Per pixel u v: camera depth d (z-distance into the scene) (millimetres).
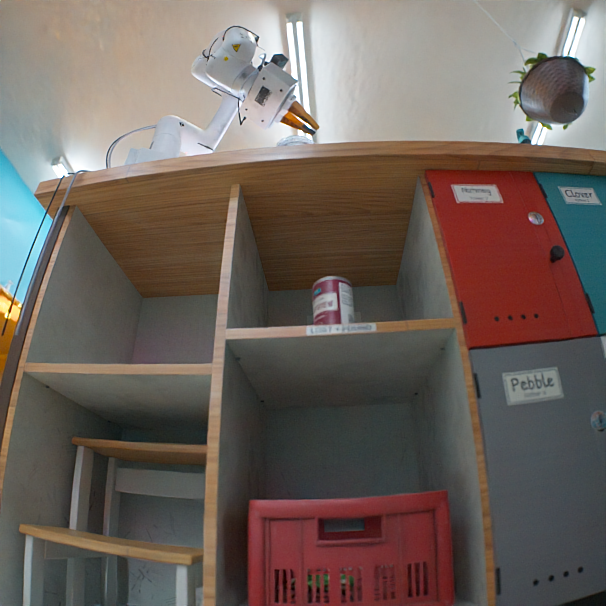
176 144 976
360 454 960
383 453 955
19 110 3092
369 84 3151
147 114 3345
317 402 988
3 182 3535
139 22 2563
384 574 767
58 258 800
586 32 2433
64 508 712
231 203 815
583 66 1334
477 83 3057
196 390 710
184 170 804
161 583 817
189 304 1219
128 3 2408
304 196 880
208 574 478
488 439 527
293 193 872
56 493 697
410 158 782
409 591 584
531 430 524
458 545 576
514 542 446
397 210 918
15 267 3783
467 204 746
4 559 498
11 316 3814
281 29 2715
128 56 2814
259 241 1015
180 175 815
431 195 762
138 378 661
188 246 1026
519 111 3260
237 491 657
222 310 691
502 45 2702
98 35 2603
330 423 1007
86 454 766
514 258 676
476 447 539
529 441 516
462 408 605
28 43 2529
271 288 1206
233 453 657
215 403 609
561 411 531
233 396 692
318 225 965
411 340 678
